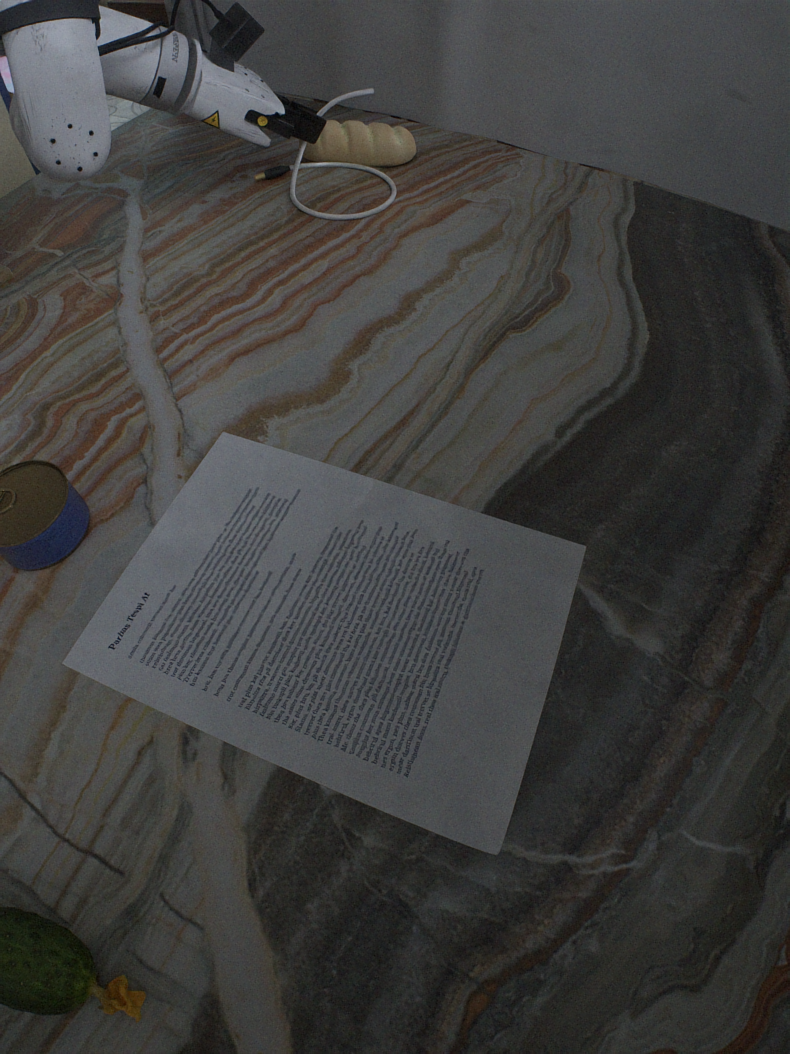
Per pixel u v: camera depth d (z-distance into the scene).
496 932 0.290
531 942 0.287
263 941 0.288
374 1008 0.271
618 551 0.411
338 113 0.790
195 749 0.341
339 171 0.696
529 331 0.534
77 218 0.656
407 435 0.469
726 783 0.327
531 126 0.700
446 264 0.589
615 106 0.636
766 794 0.323
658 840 0.312
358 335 0.532
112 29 0.445
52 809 0.321
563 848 0.312
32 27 0.379
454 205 0.650
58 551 0.399
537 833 0.316
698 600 0.390
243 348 0.525
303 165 0.693
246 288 0.571
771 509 0.429
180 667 0.367
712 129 0.600
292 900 0.299
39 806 0.321
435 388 0.496
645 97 0.613
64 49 0.400
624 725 0.347
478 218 0.635
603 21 0.568
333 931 0.291
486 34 0.641
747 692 0.356
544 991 0.275
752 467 0.450
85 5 0.397
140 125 0.793
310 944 0.287
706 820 0.317
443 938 0.289
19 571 0.405
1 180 1.912
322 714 0.352
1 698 0.355
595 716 0.350
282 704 0.355
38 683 0.361
